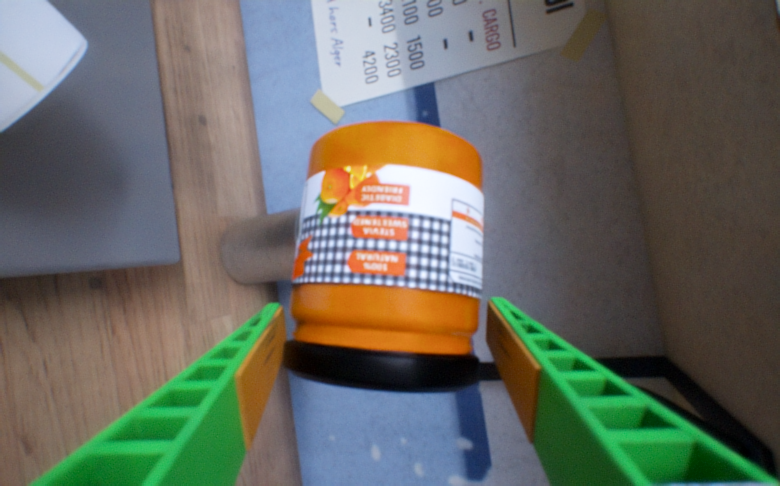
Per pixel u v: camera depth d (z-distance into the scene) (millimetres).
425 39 408
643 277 343
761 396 188
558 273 367
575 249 362
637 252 345
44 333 247
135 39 262
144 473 66
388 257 110
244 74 475
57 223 202
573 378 82
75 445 253
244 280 405
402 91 419
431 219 114
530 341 98
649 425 72
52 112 208
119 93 245
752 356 190
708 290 228
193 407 76
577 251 361
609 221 352
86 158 221
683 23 207
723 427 227
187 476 67
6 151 187
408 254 110
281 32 472
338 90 444
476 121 392
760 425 193
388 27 423
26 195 192
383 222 112
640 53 278
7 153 187
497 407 388
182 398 84
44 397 242
